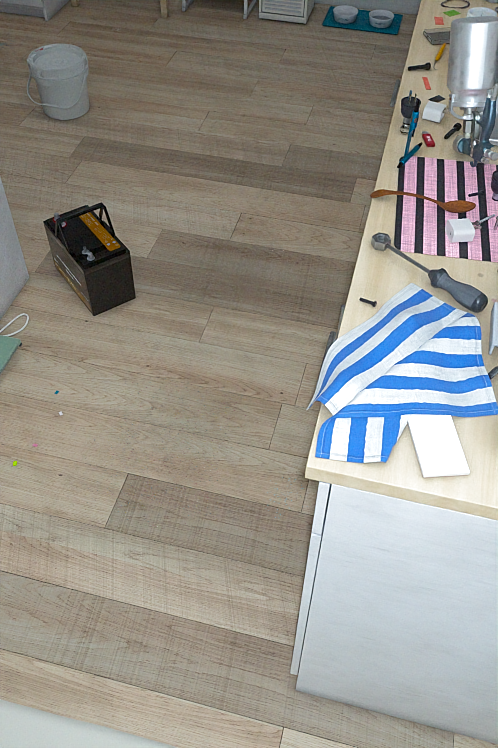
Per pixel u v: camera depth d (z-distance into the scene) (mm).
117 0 4185
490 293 1228
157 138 3210
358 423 1035
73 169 3041
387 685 1499
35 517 1948
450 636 1261
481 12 1720
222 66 3668
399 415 1031
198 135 3231
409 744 1588
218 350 2363
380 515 1034
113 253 2344
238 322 2451
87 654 1709
